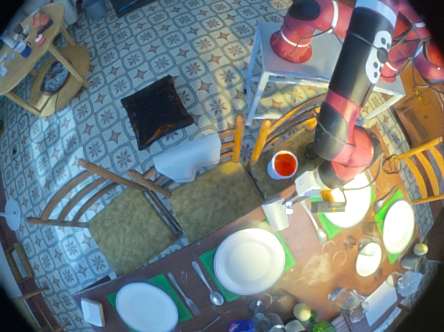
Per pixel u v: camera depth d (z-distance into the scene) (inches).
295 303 27.90
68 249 57.03
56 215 59.07
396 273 27.92
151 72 68.13
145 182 29.74
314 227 30.23
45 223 28.35
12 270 49.73
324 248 29.57
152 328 26.28
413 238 29.11
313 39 36.75
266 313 27.68
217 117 64.99
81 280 55.10
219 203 43.61
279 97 66.34
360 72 11.80
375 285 27.77
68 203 31.39
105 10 73.53
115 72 68.46
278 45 35.42
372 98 67.12
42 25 40.64
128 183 40.32
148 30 72.02
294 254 29.51
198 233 42.29
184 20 72.76
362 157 15.78
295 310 26.12
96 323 25.19
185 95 66.37
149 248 41.59
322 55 35.99
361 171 17.76
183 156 28.25
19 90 68.90
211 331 27.08
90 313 26.27
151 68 68.48
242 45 70.18
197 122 64.70
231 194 43.81
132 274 28.86
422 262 22.85
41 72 64.47
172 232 42.39
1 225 57.16
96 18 74.27
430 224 57.35
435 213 58.13
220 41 70.49
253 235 29.25
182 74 67.83
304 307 25.48
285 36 32.11
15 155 63.02
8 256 51.78
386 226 29.02
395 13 9.06
